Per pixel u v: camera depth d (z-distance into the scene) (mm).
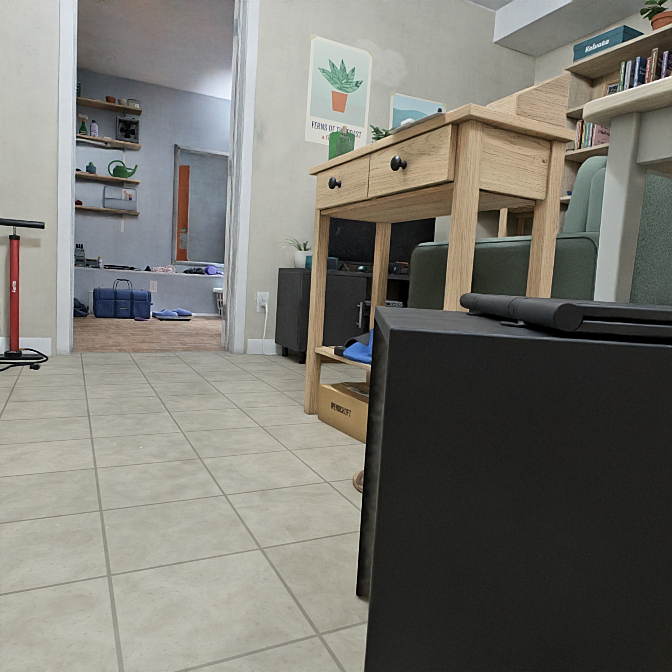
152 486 1095
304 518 992
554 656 417
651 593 405
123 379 2134
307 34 2985
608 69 3139
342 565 836
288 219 3061
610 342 384
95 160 5161
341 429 1576
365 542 754
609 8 3048
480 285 1567
